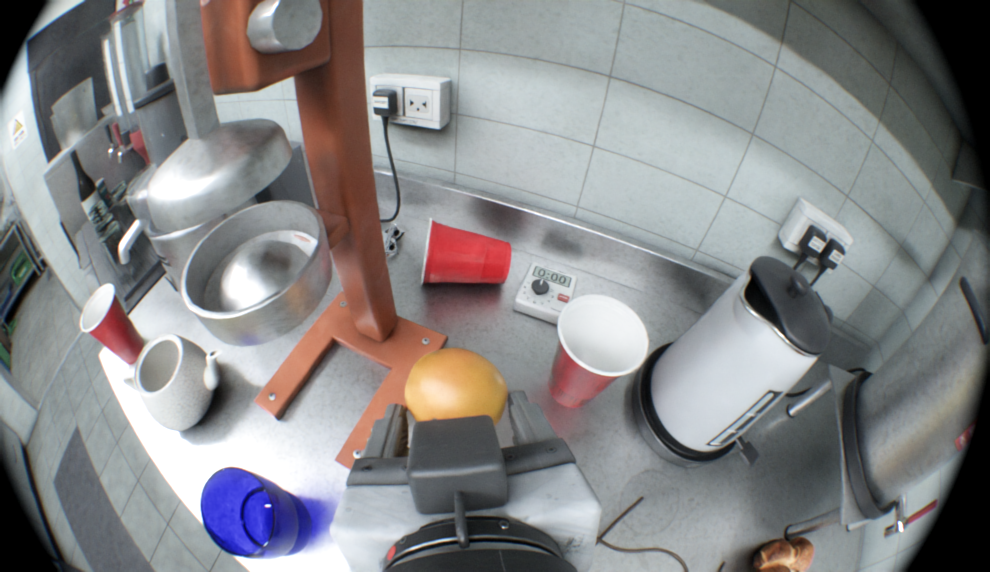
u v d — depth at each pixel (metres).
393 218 0.571
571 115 0.392
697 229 0.417
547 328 0.448
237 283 0.180
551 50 0.342
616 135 0.385
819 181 0.271
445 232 0.440
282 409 0.322
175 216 0.108
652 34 0.278
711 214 0.392
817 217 0.277
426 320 0.444
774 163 0.299
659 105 0.334
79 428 0.658
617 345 0.350
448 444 0.106
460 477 0.092
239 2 0.086
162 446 0.249
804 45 0.178
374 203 0.283
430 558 0.066
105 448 0.694
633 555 0.240
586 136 0.404
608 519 0.273
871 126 0.169
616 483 0.302
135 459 0.754
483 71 0.393
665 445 0.312
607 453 0.328
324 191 0.248
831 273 0.329
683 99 0.314
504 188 0.509
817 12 0.135
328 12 0.138
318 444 0.311
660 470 0.309
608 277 0.518
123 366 0.303
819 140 0.240
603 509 0.282
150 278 0.437
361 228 0.277
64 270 0.858
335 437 0.320
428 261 0.426
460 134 0.473
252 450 0.287
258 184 0.133
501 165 0.484
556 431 0.348
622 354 0.340
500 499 0.094
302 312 0.187
